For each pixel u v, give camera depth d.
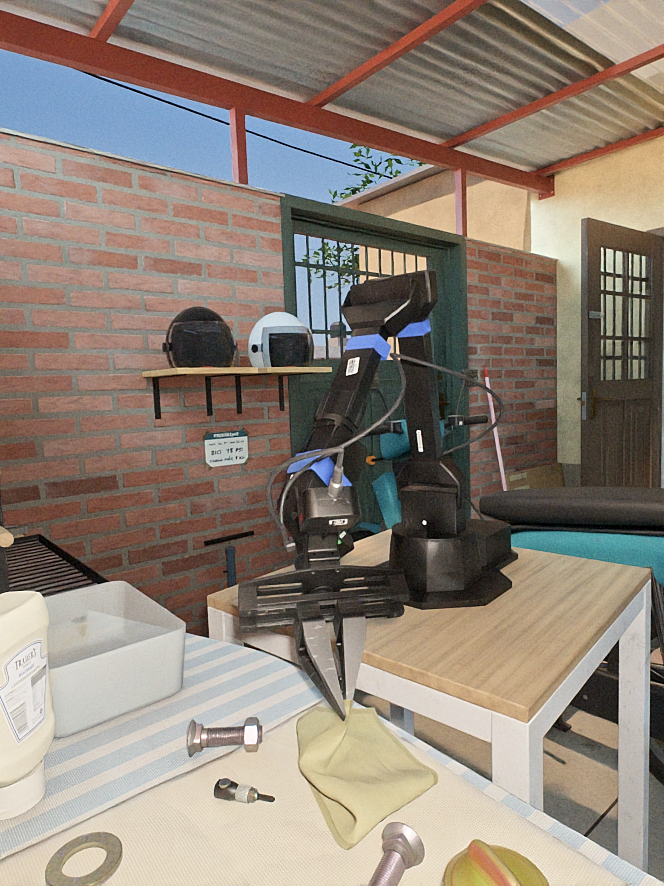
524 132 3.255
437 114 2.960
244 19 2.044
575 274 3.924
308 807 0.390
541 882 0.281
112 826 0.378
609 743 1.785
